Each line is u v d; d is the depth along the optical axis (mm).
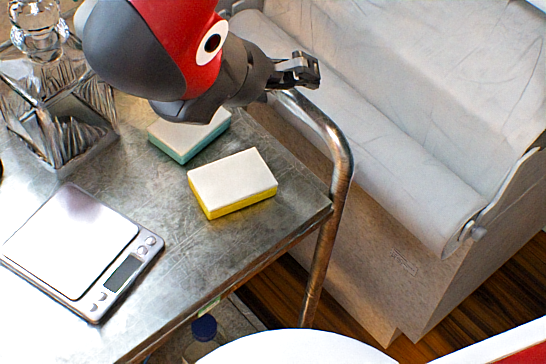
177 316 831
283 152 1001
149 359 1382
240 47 754
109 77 638
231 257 878
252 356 184
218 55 709
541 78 1072
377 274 1578
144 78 636
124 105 1003
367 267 1596
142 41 619
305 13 1259
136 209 908
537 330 249
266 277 1834
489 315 1812
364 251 1568
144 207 910
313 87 898
